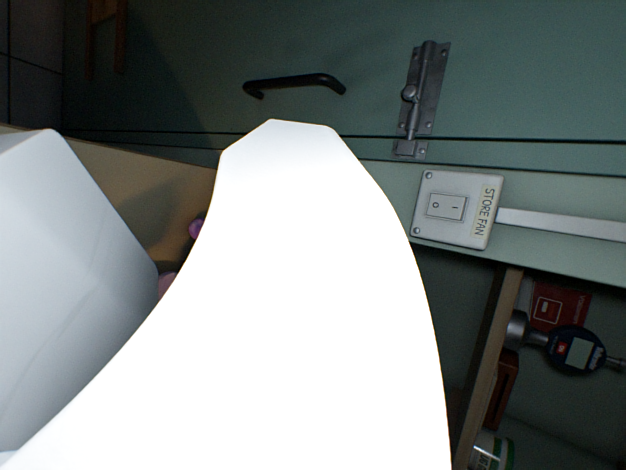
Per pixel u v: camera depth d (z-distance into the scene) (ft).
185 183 1.405
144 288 0.317
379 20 1.090
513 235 0.897
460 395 2.383
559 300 1.762
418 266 2.650
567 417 2.117
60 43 2.810
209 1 1.605
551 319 1.776
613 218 0.774
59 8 2.751
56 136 0.219
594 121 0.782
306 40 1.271
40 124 2.819
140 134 2.052
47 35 2.725
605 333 1.987
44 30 2.701
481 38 0.915
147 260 0.340
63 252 0.203
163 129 1.904
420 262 2.639
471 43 0.931
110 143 2.335
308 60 1.269
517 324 1.289
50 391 0.202
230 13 1.520
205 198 1.519
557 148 0.821
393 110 1.076
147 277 0.331
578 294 1.720
